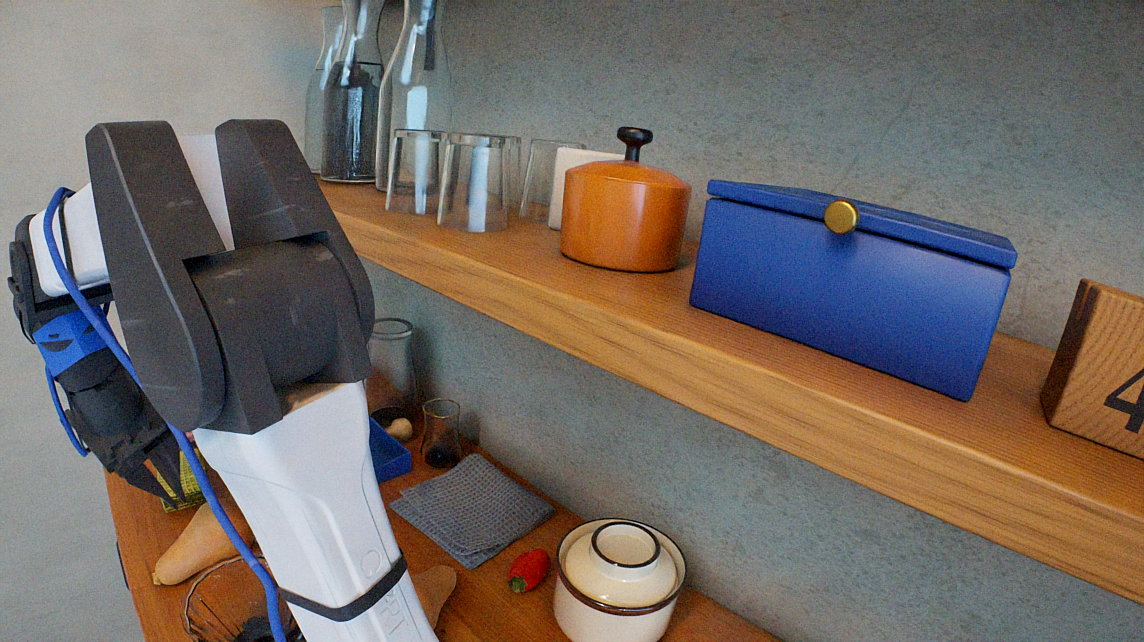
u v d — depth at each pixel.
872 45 0.346
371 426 0.757
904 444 0.174
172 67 0.653
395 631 0.223
